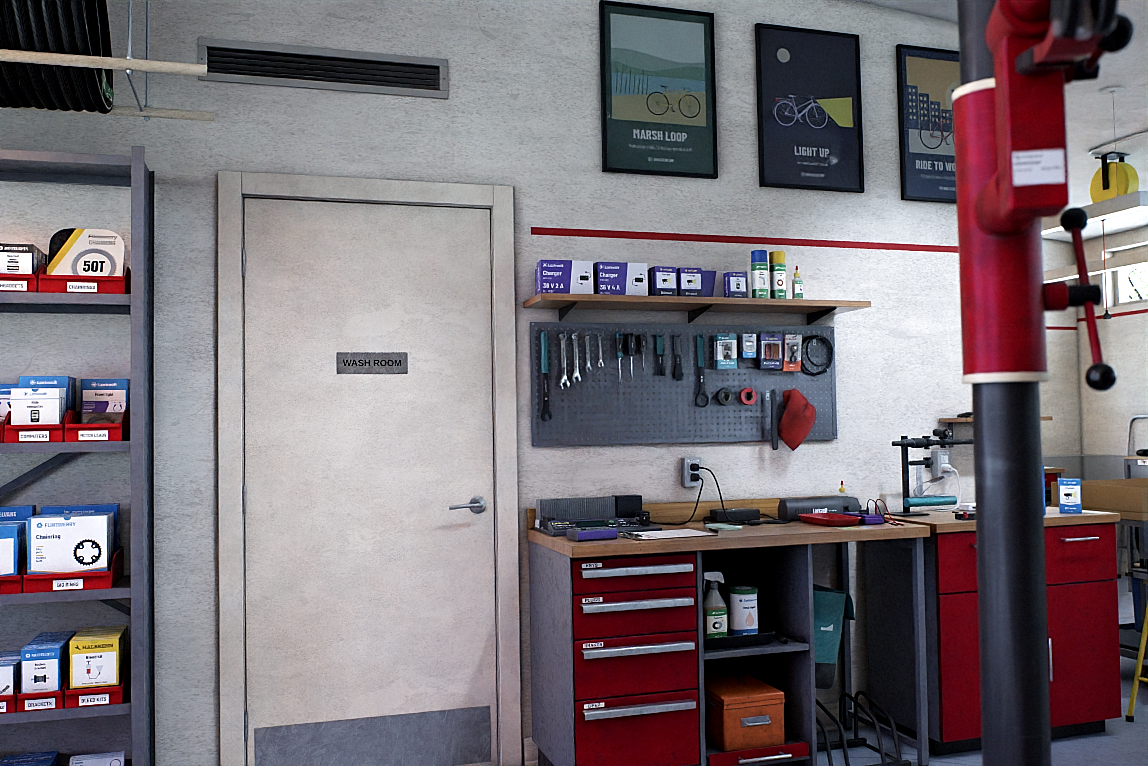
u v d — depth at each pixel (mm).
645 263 3829
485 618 3808
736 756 3480
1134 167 6475
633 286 3811
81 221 3450
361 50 3763
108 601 3389
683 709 3394
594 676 3342
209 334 3559
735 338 4094
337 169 3718
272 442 3608
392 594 3710
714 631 3561
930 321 4457
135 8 3532
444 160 3839
